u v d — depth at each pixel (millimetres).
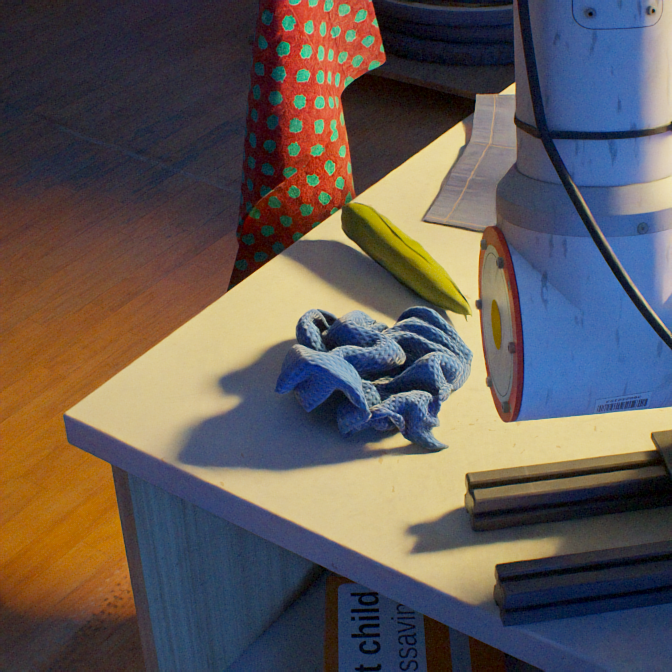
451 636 1371
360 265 1260
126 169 3227
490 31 3329
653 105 776
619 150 779
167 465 1053
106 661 2050
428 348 1117
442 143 1436
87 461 2413
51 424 2496
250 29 3834
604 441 1058
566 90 773
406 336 1125
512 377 822
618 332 804
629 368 812
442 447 1054
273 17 1477
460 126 1465
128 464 1083
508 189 820
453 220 1311
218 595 1329
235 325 1192
